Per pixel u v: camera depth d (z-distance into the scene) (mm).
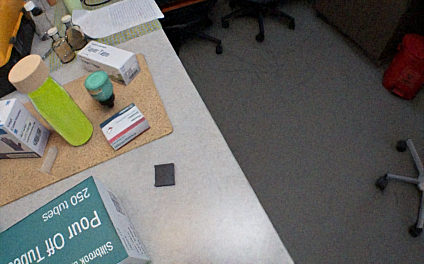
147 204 390
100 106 501
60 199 297
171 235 363
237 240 357
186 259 343
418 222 1045
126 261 270
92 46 532
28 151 410
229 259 342
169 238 360
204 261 341
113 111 492
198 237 361
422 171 1181
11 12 545
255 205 387
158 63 571
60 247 262
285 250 346
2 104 359
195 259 343
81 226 278
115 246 266
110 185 408
